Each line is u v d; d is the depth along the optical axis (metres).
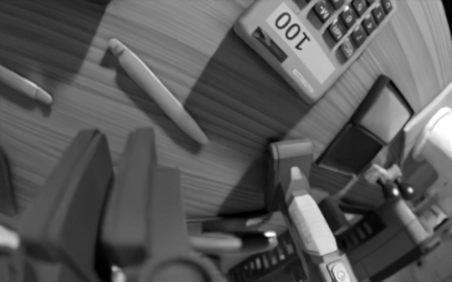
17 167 0.171
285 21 0.125
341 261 0.134
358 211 0.395
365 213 0.419
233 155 0.218
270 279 0.500
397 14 0.140
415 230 0.347
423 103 0.228
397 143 0.273
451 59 0.183
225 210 0.282
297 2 0.117
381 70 0.181
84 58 0.129
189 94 0.167
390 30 0.152
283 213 0.206
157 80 0.151
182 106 0.172
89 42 0.122
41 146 0.164
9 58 0.105
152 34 0.131
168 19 0.127
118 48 0.129
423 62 0.181
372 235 0.394
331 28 0.130
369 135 0.219
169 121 0.179
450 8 0.726
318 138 0.227
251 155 0.223
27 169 0.177
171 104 0.166
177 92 0.164
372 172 0.279
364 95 0.199
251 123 0.197
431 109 0.225
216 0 0.124
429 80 0.201
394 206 0.424
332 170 0.259
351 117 0.212
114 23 0.119
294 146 0.202
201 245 0.247
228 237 0.267
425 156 0.266
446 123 0.224
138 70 0.142
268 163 0.216
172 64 0.149
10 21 0.088
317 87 0.162
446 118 0.231
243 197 0.269
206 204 0.265
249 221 0.297
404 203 0.405
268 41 0.131
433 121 0.235
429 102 0.230
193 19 0.130
